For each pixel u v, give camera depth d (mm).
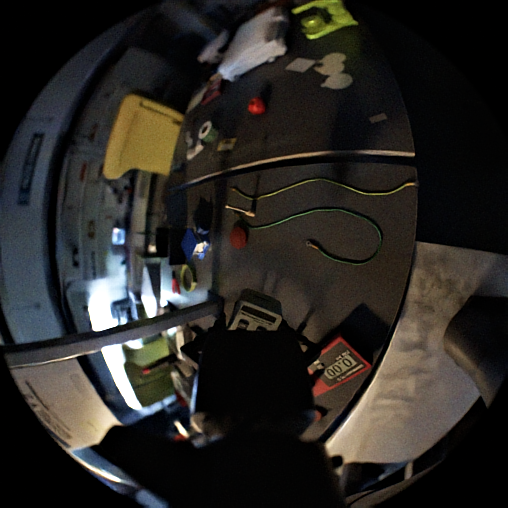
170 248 625
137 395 1024
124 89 1179
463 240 498
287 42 263
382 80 175
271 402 75
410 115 568
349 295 303
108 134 1383
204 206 590
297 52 284
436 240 632
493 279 103
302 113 327
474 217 421
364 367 240
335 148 294
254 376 96
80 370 183
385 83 174
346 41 173
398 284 240
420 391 189
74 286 1473
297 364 110
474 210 414
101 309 1825
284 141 369
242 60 358
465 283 158
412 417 177
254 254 450
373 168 252
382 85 181
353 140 266
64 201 1166
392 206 239
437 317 198
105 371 1798
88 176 1375
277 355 121
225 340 139
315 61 261
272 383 90
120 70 899
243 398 77
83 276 1514
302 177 351
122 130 616
